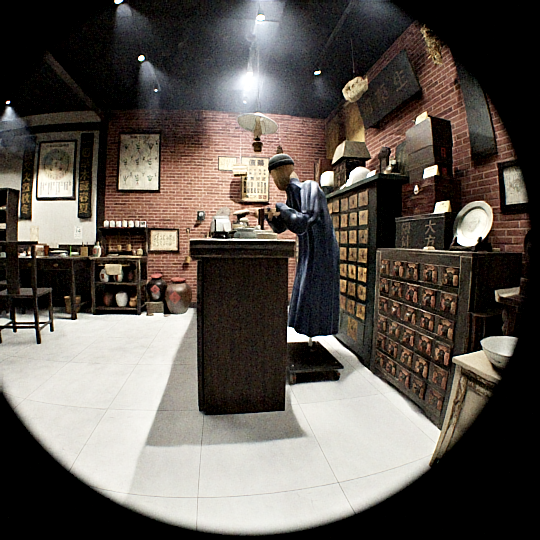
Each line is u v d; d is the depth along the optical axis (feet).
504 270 3.621
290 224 5.495
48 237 11.553
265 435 4.065
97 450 3.424
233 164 11.552
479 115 4.417
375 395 5.128
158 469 3.231
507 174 3.970
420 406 4.362
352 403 4.902
